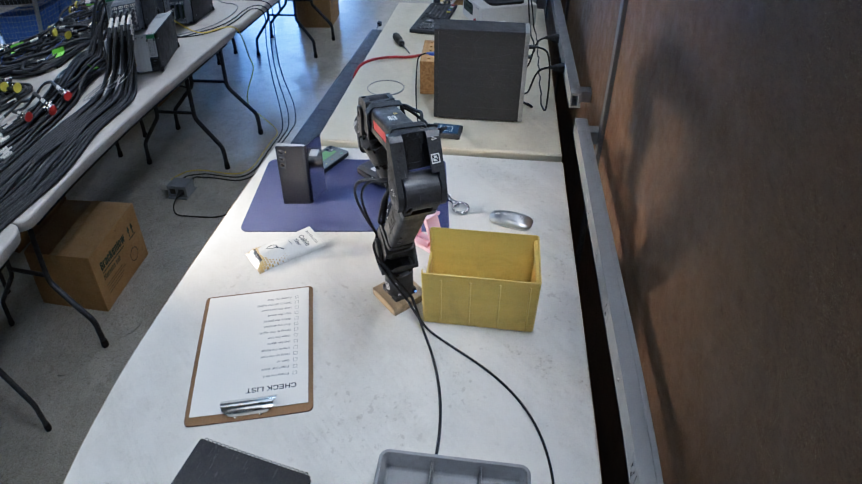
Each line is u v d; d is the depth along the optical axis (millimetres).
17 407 1958
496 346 1110
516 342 1119
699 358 716
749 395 562
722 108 693
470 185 1578
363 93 2068
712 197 712
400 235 1035
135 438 933
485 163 1675
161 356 1081
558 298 1220
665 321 866
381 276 1271
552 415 987
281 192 1536
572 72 1799
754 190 591
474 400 1010
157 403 994
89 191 3179
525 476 867
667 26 949
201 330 1133
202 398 1001
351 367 1067
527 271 1234
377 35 5244
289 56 4863
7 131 2063
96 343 2263
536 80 2176
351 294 1224
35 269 2322
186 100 4150
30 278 2566
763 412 525
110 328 2334
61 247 2300
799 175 491
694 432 707
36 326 2315
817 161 457
